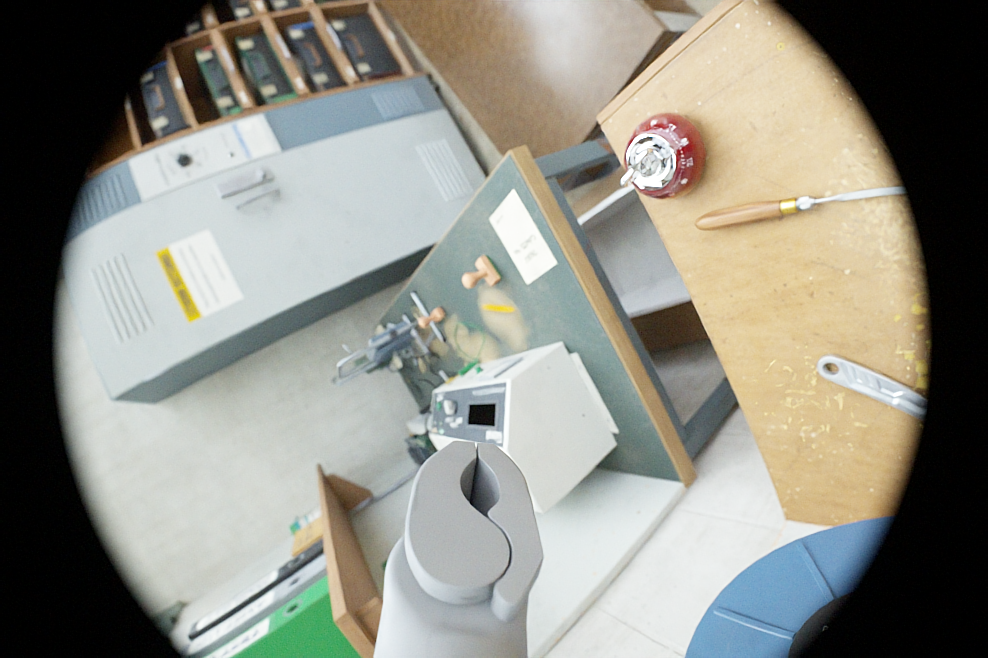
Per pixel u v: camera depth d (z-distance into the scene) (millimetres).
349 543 920
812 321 348
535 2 862
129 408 1504
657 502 661
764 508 537
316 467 1657
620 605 524
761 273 369
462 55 1140
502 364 831
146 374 1184
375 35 1880
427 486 195
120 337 1159
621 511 693
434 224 1756
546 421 706
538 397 707
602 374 709
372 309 2067
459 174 1860
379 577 919
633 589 539
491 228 762
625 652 448
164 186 1290
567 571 620
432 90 1904
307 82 1782
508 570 153
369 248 1606
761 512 533
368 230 1616
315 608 486
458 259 925
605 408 746
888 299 282
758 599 275
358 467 1904
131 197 1243
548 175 676
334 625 492
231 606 601
